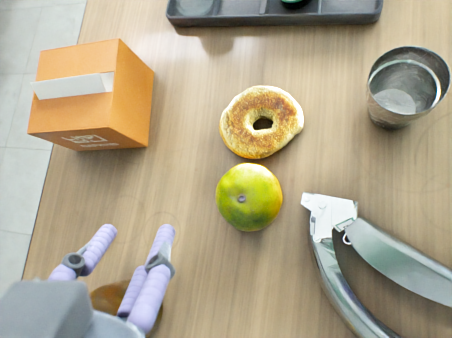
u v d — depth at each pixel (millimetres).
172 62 485
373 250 329
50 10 1694
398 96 382
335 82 409
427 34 390
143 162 462
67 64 421
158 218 437
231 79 451
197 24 476
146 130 463
